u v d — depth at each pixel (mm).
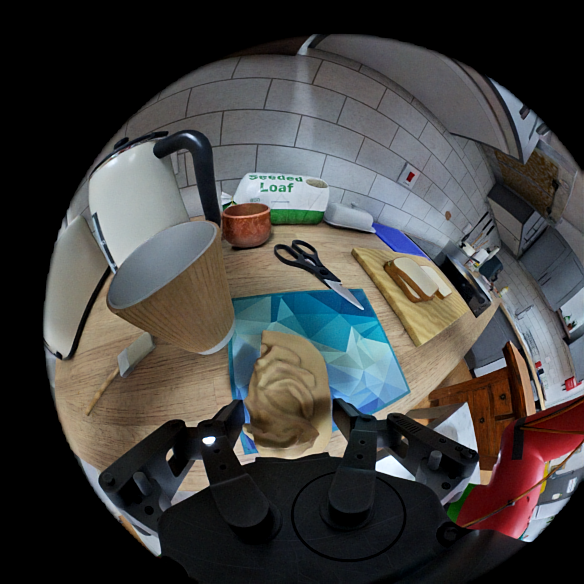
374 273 268
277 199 237
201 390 108
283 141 191
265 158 217
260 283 199
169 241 72
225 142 130
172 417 79
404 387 178
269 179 200
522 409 337
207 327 95
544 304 722
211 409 103
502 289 1237
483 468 361
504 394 506
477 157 223
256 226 194
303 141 206
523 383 409
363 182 368
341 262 282
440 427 277
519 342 900
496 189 352
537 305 825
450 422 291
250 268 208
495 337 1195
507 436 140
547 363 687
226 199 207
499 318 1125
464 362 1647
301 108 115
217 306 97
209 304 84
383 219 540
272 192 220
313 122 160
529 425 98
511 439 123
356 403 151
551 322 643
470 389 795
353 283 257
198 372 115
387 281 264
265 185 203
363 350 190
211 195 95
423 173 348
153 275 71
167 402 84
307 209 289
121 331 79
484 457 406
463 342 286
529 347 893
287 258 244
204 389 109
